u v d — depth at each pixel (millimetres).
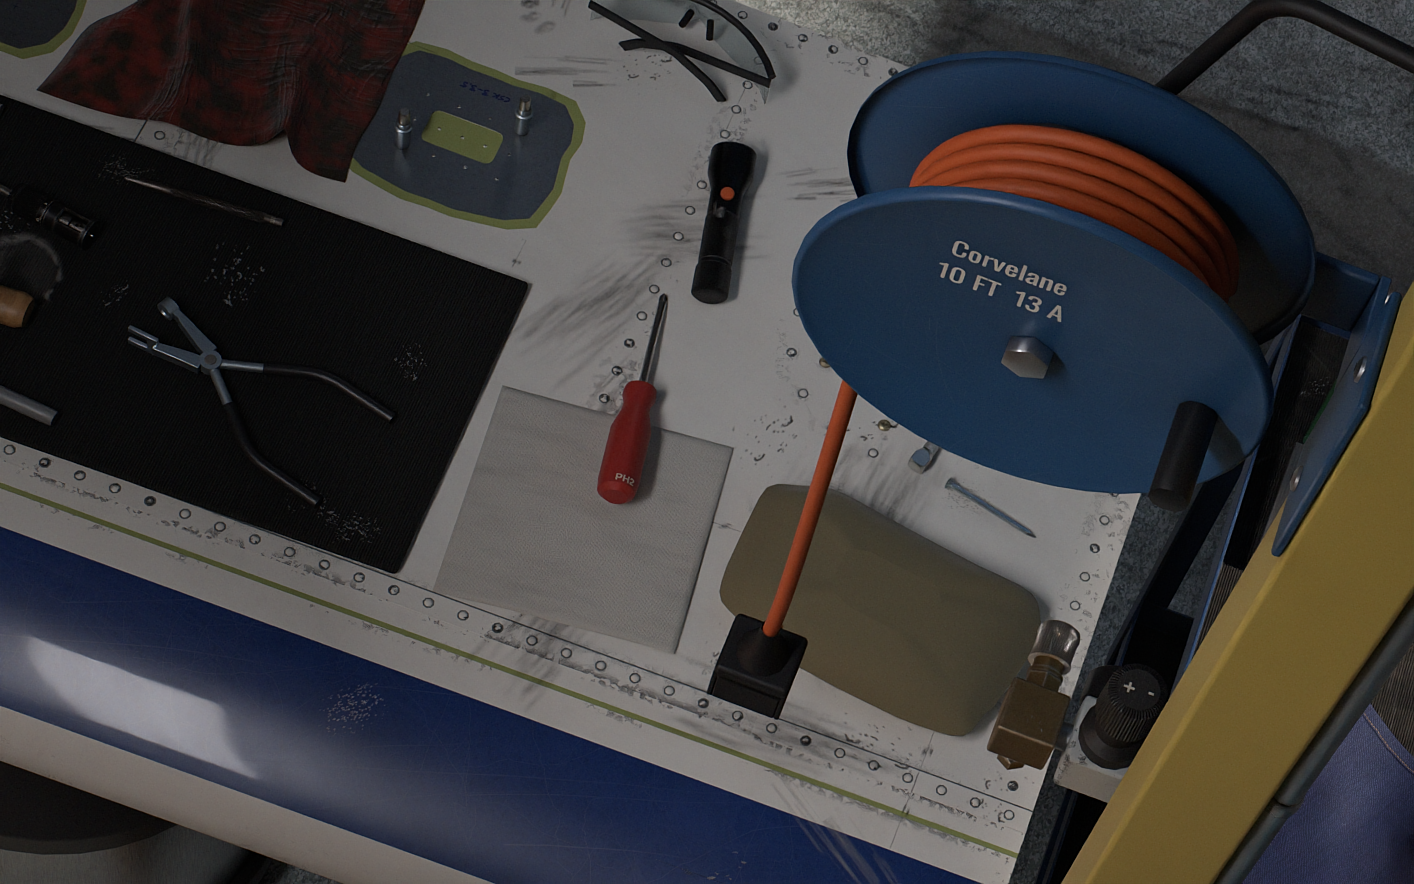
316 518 2297
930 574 2356
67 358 2310
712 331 2461
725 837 2273
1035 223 1324
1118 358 1388
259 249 2390
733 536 2381
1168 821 1704
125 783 2230
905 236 1356
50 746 2225
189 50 2436
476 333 2400
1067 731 1857
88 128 2404
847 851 2287
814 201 2540
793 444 2431
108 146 2401
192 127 2422
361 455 2329
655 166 2520
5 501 2259
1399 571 1441
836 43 2619
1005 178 1366
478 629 2296
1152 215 1370
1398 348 1328
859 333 1426
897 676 2315
